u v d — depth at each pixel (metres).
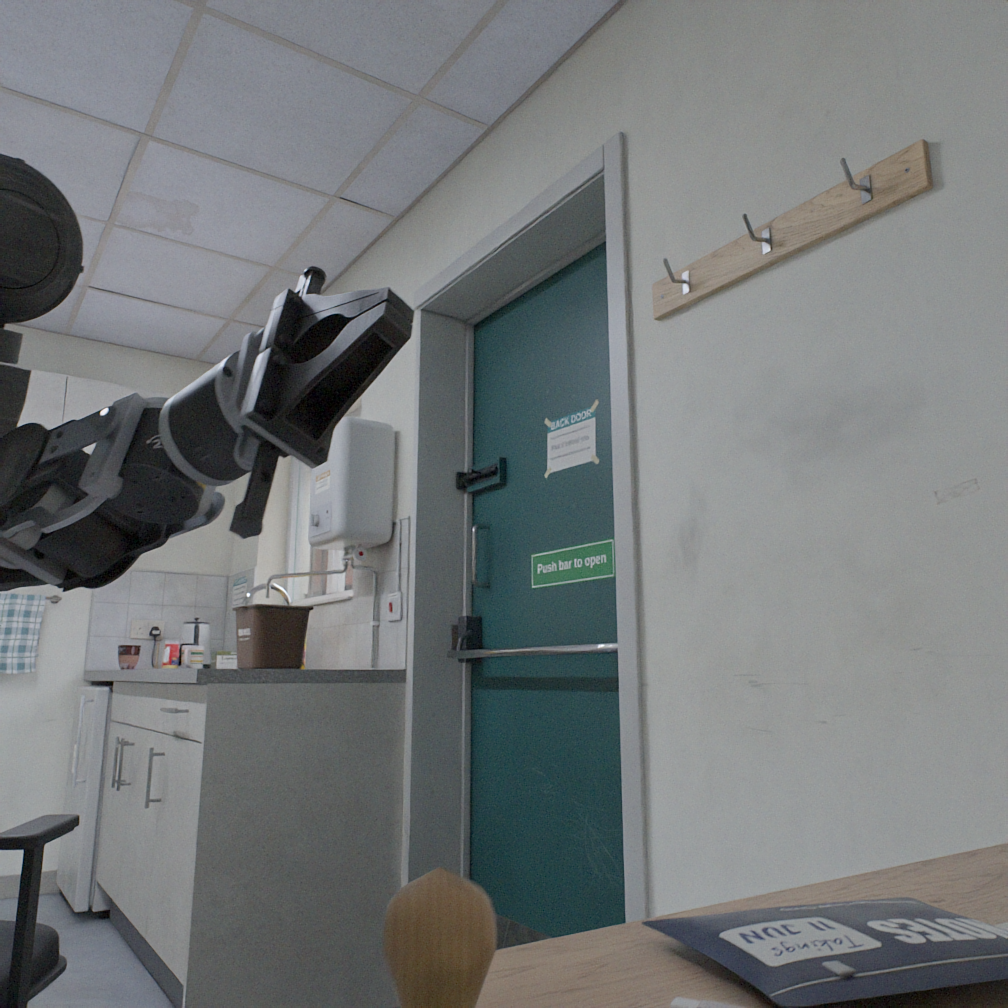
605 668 2.091
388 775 2.448
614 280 1.903
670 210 1.797
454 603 2.623
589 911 2.036
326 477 2.711
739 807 1.466
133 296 3.591
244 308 3.701
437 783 2.484
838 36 1.483
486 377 2.737
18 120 2.450
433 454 2.676
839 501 1.372
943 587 1.213
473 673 2.593
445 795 2.491
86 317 3.796
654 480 1.740
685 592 1.631
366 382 0.394
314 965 2.238
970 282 1.233
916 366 1.288
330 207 2.895
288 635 2.391
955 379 1.235
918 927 0.483
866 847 1.264
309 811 2.302
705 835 1.521
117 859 2.880
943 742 1.188
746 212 1.615
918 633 1.236
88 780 3.218
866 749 1.283
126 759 2.949
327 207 2.895
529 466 2.471
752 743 1.459
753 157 1.617
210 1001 2.085
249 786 2.226
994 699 1.138
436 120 2.451
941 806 1.179
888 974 0.426
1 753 3.556
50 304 0.555
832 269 1.436
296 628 2.407
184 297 3.594
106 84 2.298
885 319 1.341
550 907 2.158
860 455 1.350
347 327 0.392
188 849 2.180
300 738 2.324
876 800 1.260
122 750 2.844
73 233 0.554
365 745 2.425
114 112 2.413
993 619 1.151
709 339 1.657
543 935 2.166
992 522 1.167
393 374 2.872
